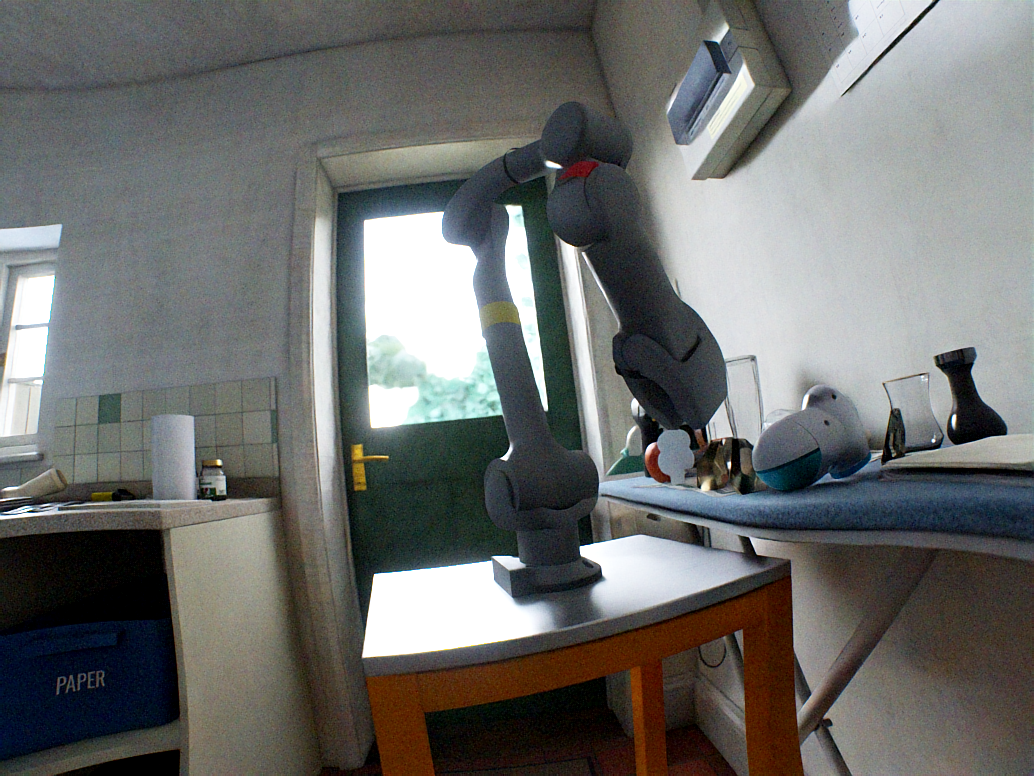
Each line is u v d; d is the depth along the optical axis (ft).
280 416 4.588
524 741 4.282
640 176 5.016
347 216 5.836
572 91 5.527
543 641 1.079
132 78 5.212
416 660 1.000
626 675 4.249
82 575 3.175
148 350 4.616
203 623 2.661
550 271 5.835
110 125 5.147
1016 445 0.957
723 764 3.385
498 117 5.380
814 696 1.537
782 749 1.163
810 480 1.255
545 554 1.536
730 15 2.345
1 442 4.848
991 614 1.455
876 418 2.027
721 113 2.657
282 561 4.176
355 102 5.339
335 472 5.025
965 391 1.251
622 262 1.435
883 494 0.906
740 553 1.522
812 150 2.245
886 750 1.927
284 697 3.507
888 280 1.865
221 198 5.007
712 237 3.643
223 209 4.981
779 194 2.651
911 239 1.690
